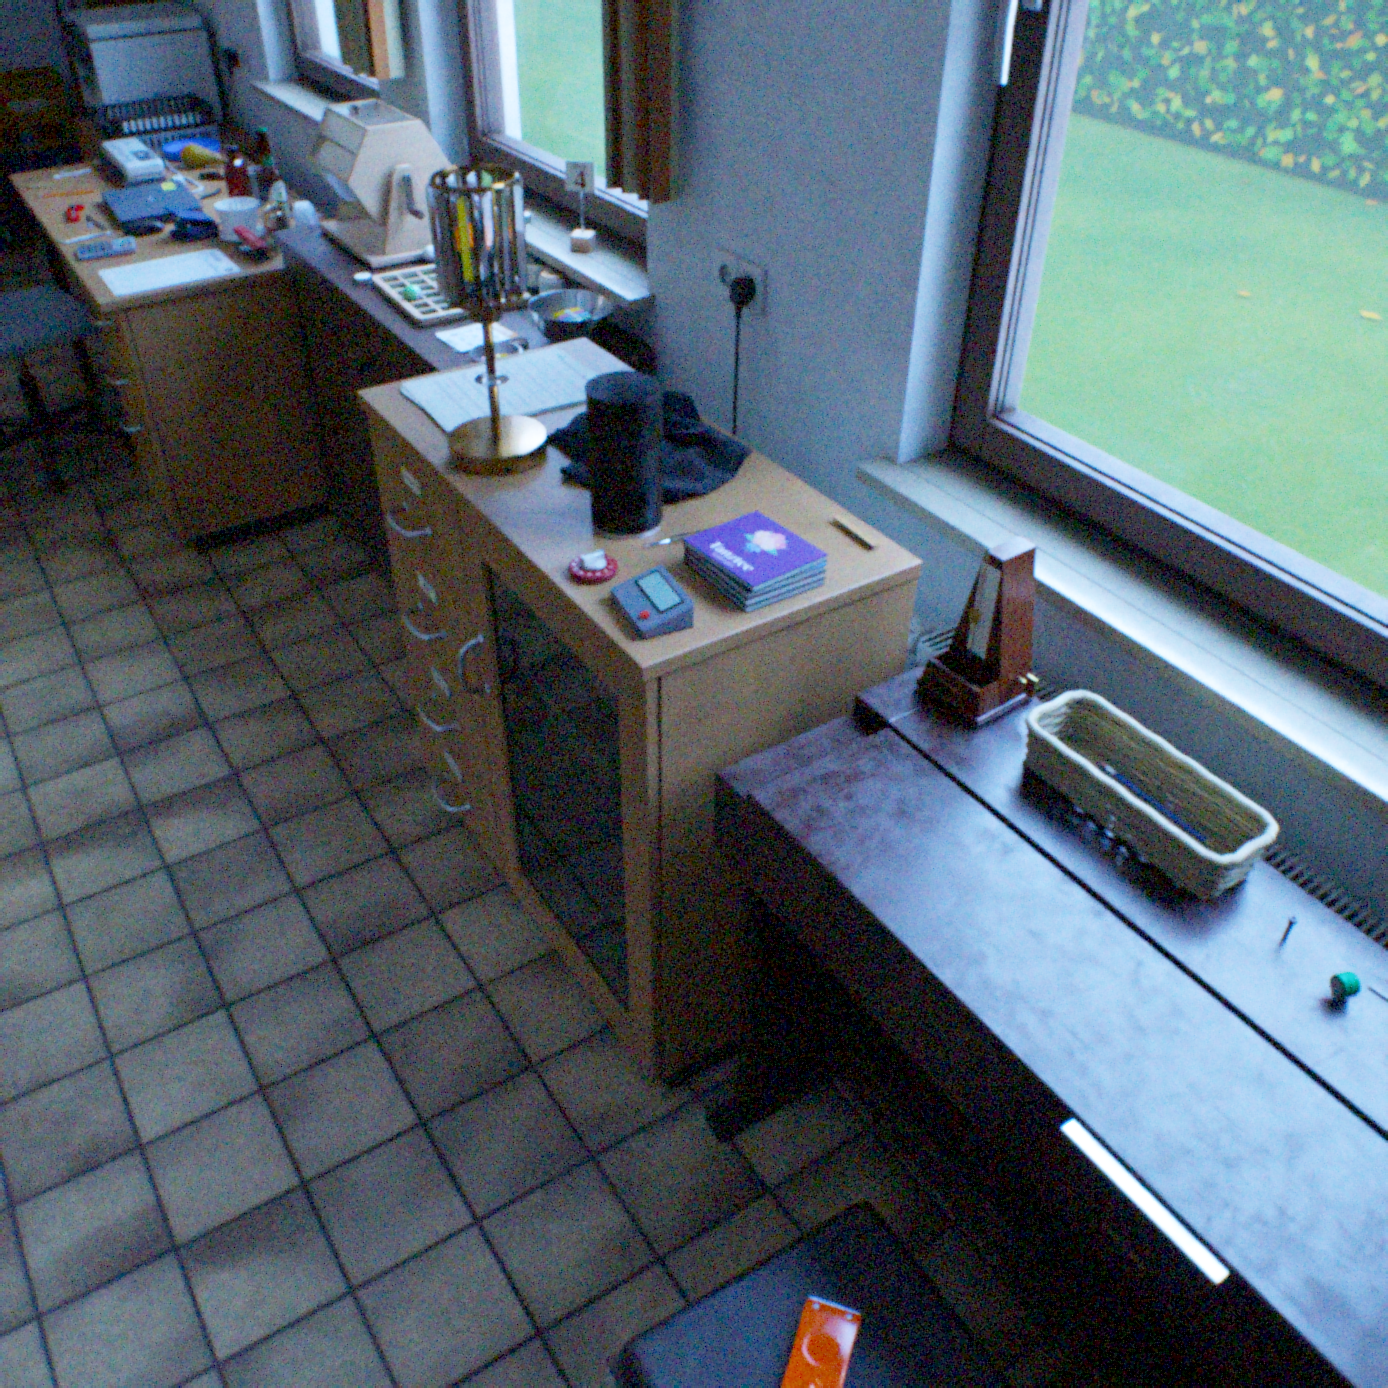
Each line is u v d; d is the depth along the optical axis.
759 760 1.515
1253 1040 1.160
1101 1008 1.189
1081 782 1.388
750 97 1.874
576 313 2.349
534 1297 1.738
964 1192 1.774
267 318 3.090
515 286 1.654
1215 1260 0.989
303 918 2.302
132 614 3.099
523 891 2.213
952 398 1.870
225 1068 2.033
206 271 3.002
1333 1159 1.058
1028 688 1.525
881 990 1.329
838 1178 1.896
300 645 3.002
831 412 1.976
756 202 1.952
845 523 1.670
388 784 2.605
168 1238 1.792
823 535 1.662
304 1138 1.933
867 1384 1.177
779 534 1.582
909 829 1.386
